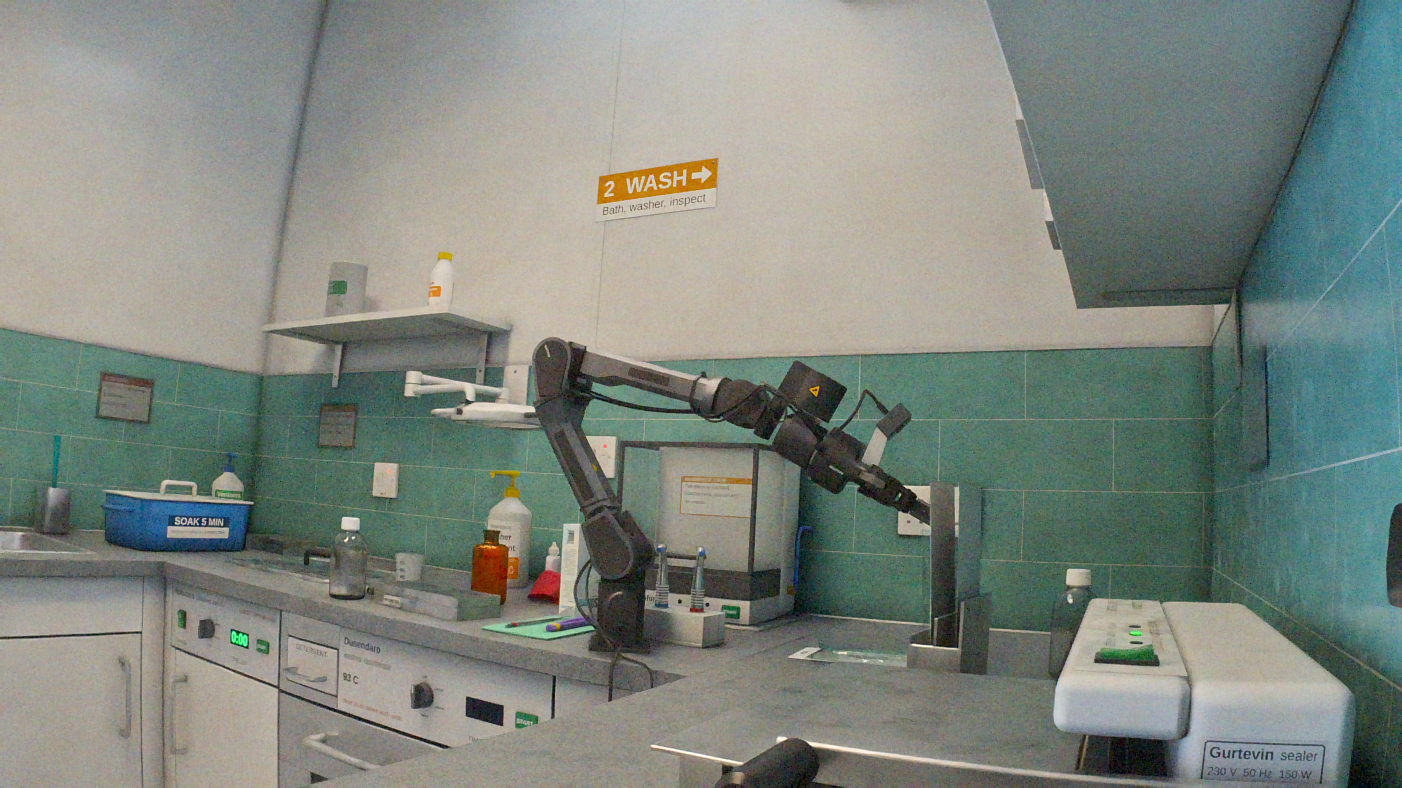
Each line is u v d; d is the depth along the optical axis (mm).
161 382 2106
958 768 378
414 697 1153
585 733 692
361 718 1250
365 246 2262
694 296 1747
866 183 1603
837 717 593
